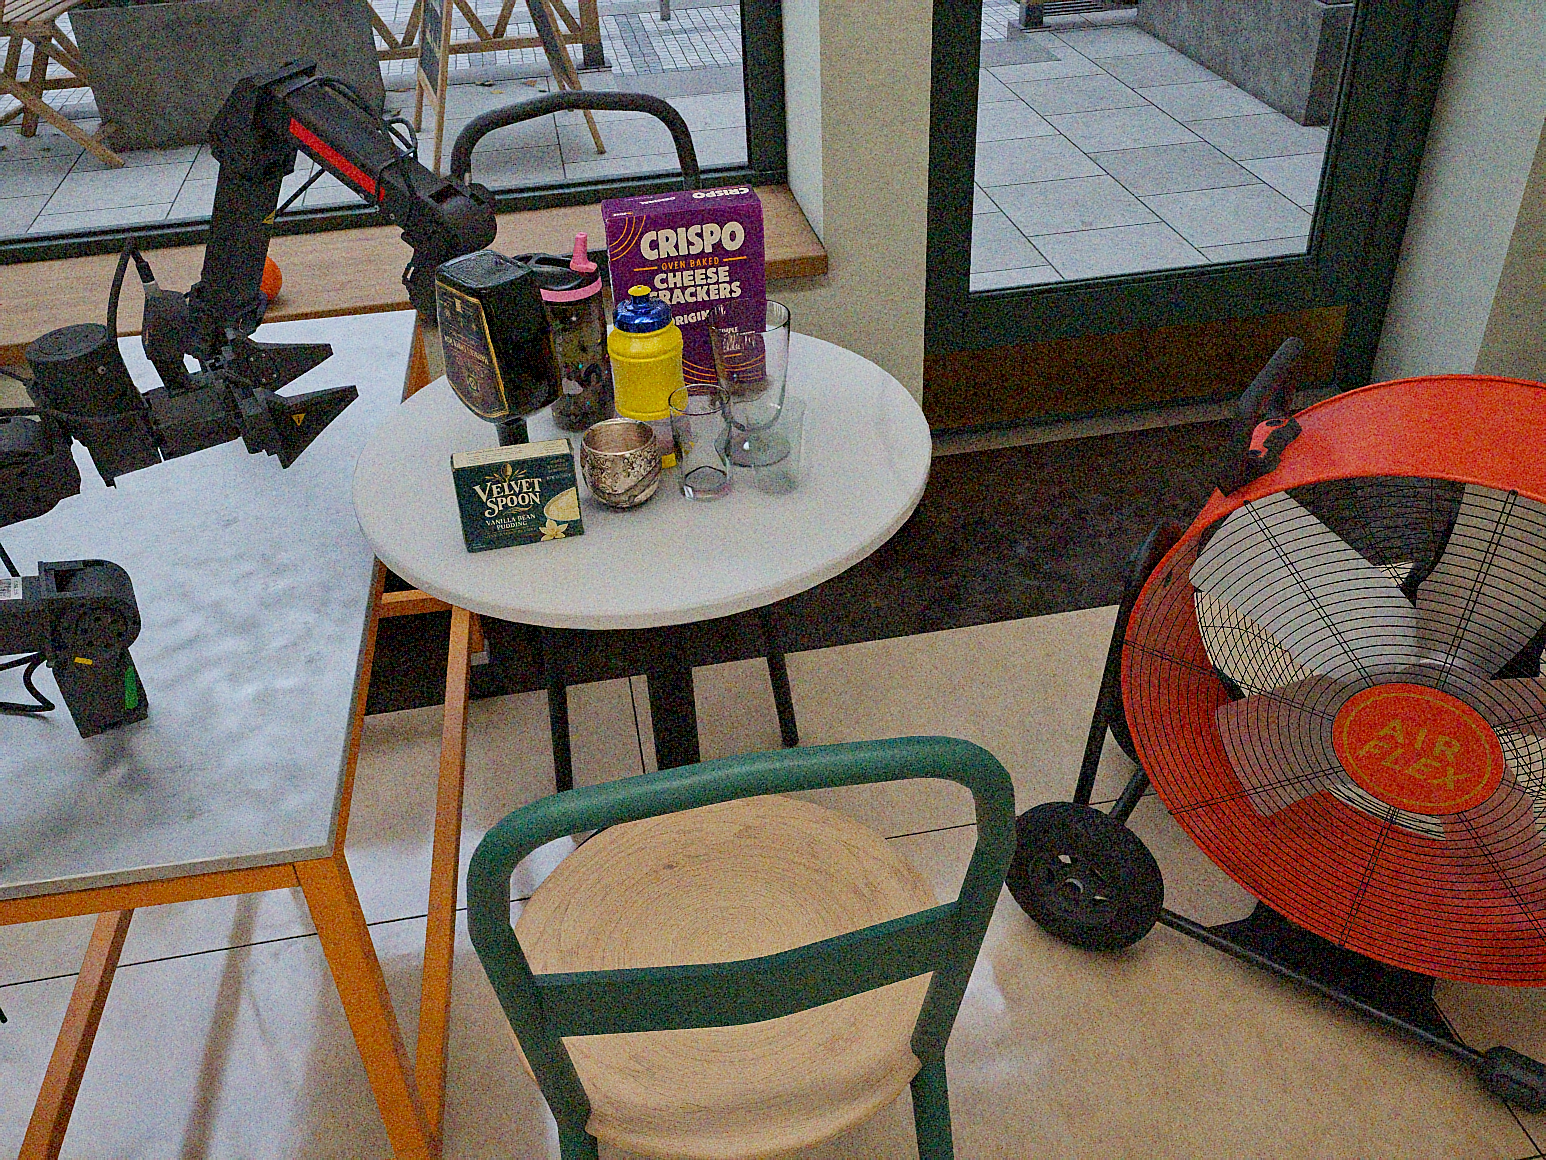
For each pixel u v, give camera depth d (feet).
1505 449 4.275
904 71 6.869
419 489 4.508
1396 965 5.235
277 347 3.798
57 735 3.856
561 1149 3.627
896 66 6.847
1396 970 5.653
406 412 4.951
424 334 7.182
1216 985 5.628
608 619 3.929
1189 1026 5.473
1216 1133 5.090
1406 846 5.731
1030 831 5.589
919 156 7.133
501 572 4.098
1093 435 9.324
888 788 6.635
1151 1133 5.101
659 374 4.352
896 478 4.447
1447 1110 5.130
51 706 3.885
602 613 3.921
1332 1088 5.223
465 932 6.010
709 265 4.661
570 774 6.635
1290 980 5.470
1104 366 9.244
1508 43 7.880
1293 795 5.458
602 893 4.179
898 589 7.964
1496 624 4.720
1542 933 5.125
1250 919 5.713
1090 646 7.465
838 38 6.718
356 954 3.716
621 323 4.283
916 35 6.779
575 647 7.637
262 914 6.140
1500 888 4.794
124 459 3.499
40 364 3.311
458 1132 5.217
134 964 5.941
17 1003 5.792
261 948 5.982
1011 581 7.984
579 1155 3.607
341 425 5.284
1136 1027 5.479
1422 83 8.502
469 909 2.723
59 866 3.444
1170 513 8.504
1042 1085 5.282
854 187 7.163
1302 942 5.618
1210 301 9.117
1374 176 8.816
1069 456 9.111
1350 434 4.626
